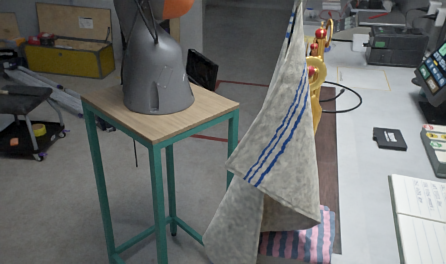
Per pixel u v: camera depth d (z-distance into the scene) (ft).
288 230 2.404
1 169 8.127
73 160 8.446
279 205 2.310
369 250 2.423
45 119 10.068
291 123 1.757
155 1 3.542
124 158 8.544
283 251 2.314
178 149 8.913
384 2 8.279
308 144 1.842
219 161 8.508
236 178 2.041
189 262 6.036
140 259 6.078
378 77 5.017
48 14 13.069
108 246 5.509
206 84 10.717
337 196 2.861
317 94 3.753
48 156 8.570
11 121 9.934
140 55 3.819
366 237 2.518
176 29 12.990
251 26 19.042
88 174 8.005
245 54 15.206
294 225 2.371
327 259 2.262
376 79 4.956
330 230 2.475
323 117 3.988
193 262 6.037
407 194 2.854
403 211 2.690
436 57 4.057
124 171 8.114
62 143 9.054
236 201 2.061
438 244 2.438
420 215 2.662
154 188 3.849
